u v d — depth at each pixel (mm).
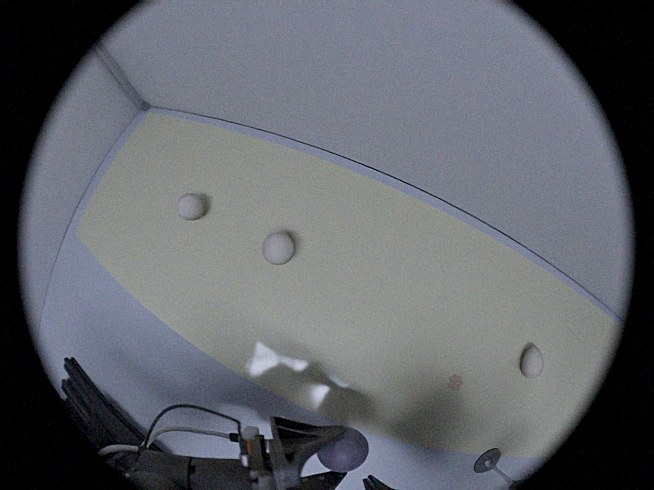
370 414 291
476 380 296
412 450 271
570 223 231
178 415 287
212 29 206
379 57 191
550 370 285
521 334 309
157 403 291
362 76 225
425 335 319
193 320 329
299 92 287
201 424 285
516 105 158
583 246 242
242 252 354
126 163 412
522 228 313
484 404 283
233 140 408
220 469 131
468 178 293
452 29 127
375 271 344
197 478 115
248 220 367
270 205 372
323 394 301
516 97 151
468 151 251
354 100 265
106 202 389
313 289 339
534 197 244
